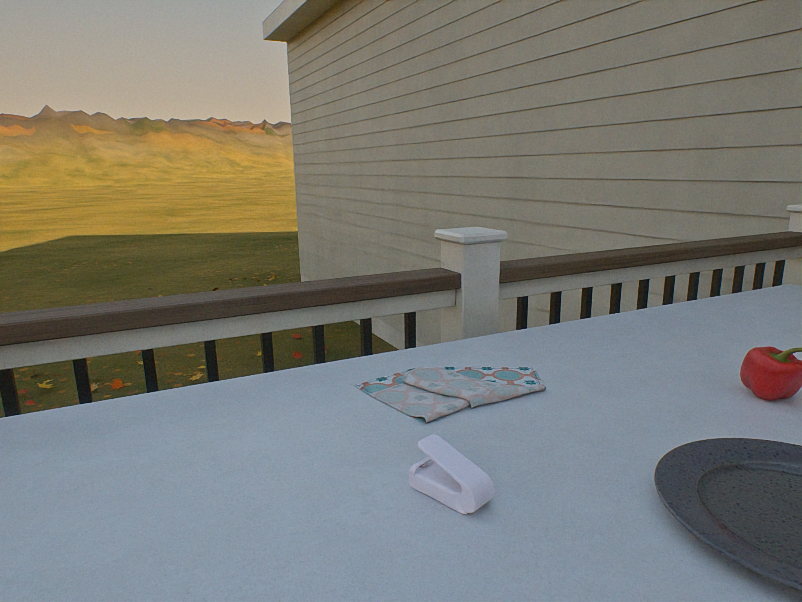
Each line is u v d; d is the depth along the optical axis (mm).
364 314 1158
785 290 1519
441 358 1013
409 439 713
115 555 505
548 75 2990
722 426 738
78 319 900
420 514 559
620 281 1482
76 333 903
